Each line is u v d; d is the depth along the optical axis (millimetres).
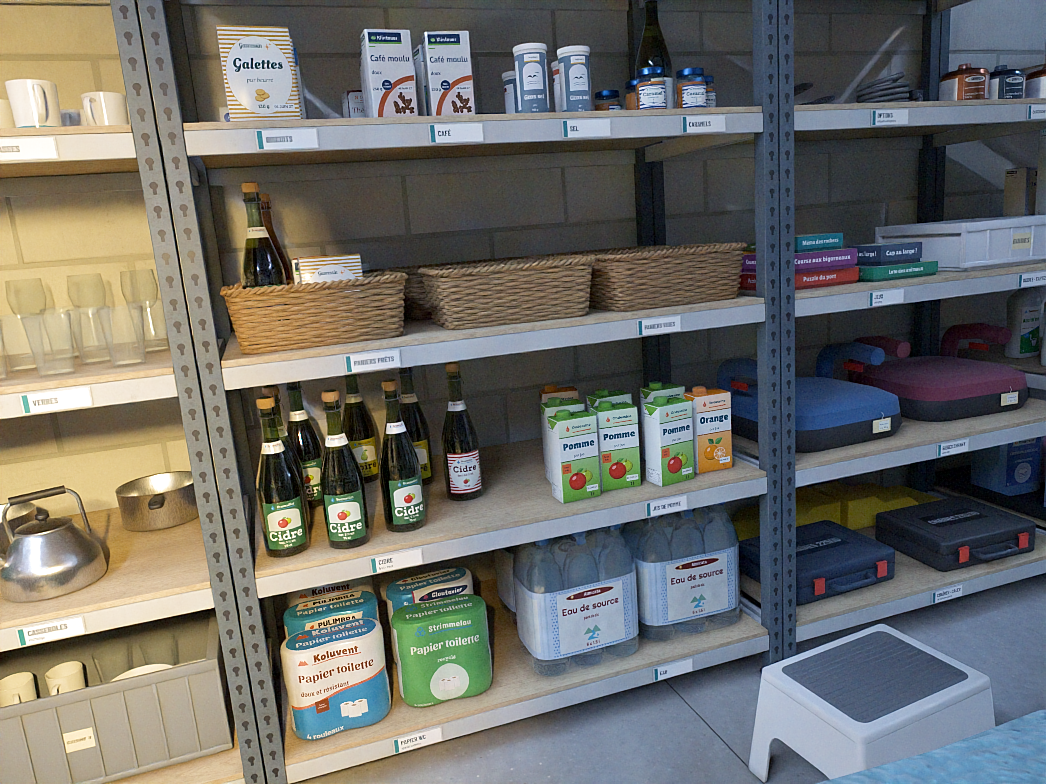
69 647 1770
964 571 2053
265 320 1388
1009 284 1894
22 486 1826
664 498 1679
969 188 2585
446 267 1720
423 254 2037
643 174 2137
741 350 2406
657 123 1524
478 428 2170
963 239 1894
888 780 122
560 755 1651
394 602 1743
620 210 2195
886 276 1834
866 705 1374
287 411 1994
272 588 1437
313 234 1940
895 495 2442
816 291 1723
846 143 2356
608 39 2098
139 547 1597
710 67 2208
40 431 1819
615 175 2172
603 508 1637
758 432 1768
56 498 1854
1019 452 2503
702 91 1595
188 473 1831
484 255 2091
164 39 1228
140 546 1602
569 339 1543
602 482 1706
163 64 1233
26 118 1251
